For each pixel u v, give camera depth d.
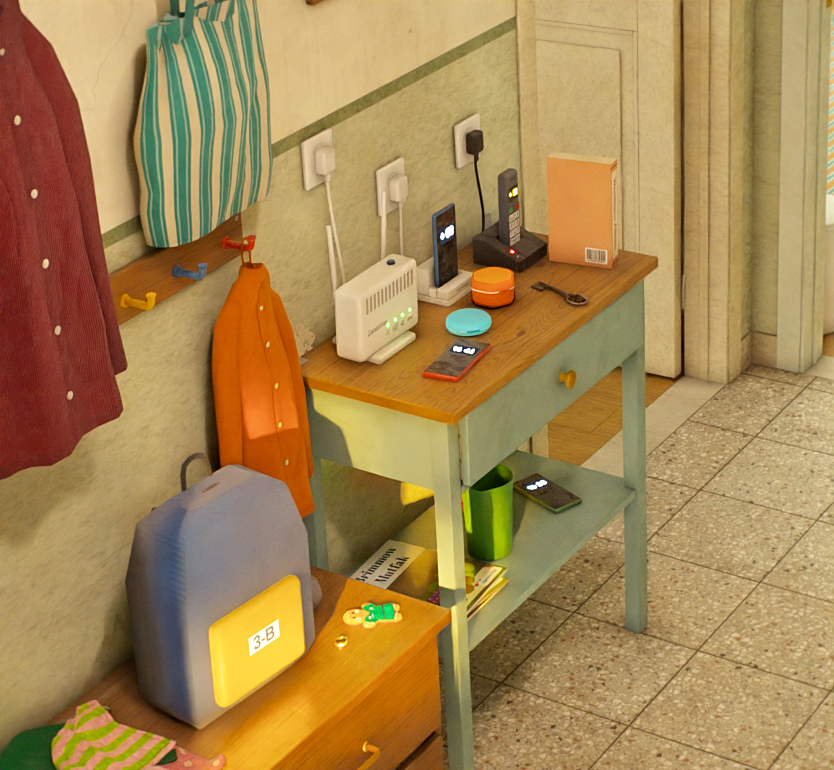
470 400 3.638
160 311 3.486
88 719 3.353
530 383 3.818
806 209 5.324
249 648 3.374
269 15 3.586
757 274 5.476
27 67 2.990
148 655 3.379
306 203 3.775
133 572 3.337
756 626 4.454
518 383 3.781
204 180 3.368
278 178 3.692
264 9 3.572
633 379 4.226
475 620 3.916
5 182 2.951
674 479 5.040
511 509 4.088
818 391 5.406
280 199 3.708
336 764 3.452
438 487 3.694
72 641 3.451
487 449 3.730
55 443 3.112
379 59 3.885
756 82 5.278
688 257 5.397
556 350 3.878
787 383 5.459
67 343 3.123
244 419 3.593
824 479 4.998
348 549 4.099
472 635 3.872
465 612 3.805
